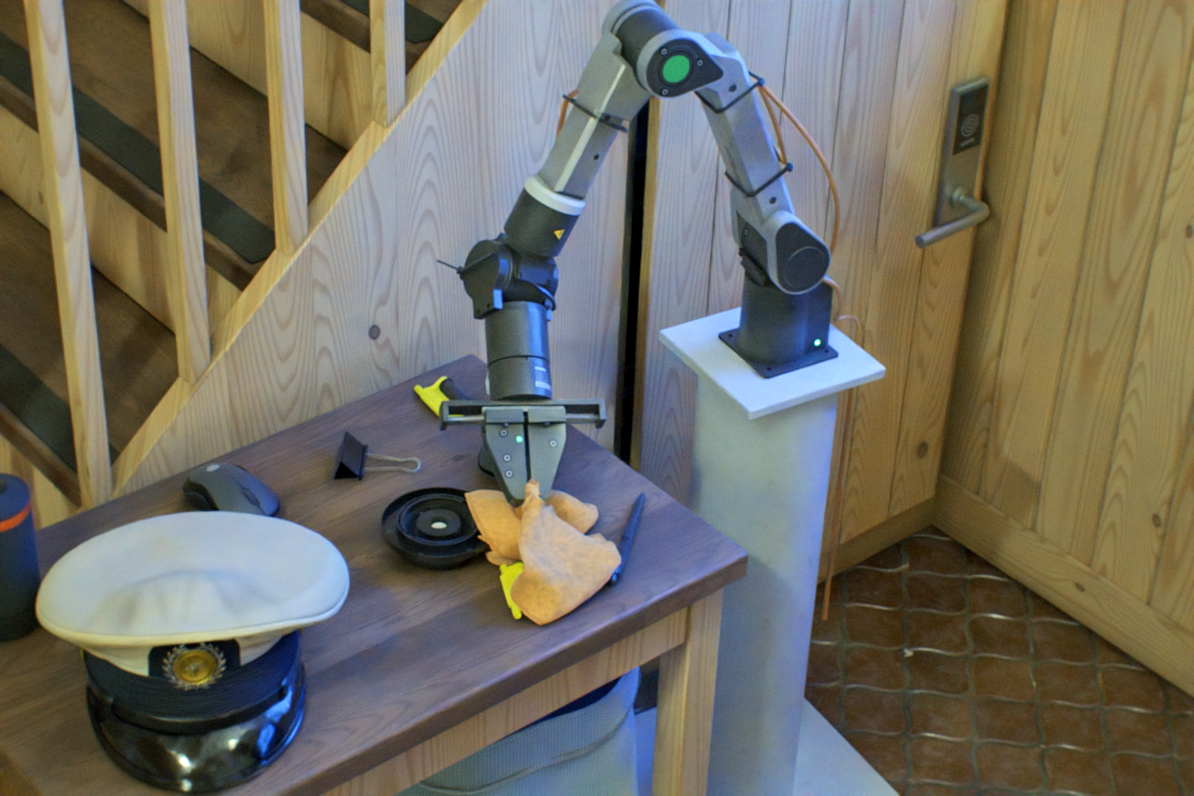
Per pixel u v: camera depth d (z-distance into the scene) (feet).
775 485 7.606
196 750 5.928
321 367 7.427
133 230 8.156
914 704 9.365
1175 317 8.829
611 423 8.537
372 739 6.104
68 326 6.737
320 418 7.341
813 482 7.678
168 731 5.939
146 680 5.901
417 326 7.628
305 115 8.246
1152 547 9.350
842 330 9.111
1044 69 8.926
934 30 8.598
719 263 8.408
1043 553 9.854
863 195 8.787
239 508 6.791
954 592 9.982
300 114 6.902
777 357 7.464
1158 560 9.363
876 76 8.499
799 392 7.370
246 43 8.407
